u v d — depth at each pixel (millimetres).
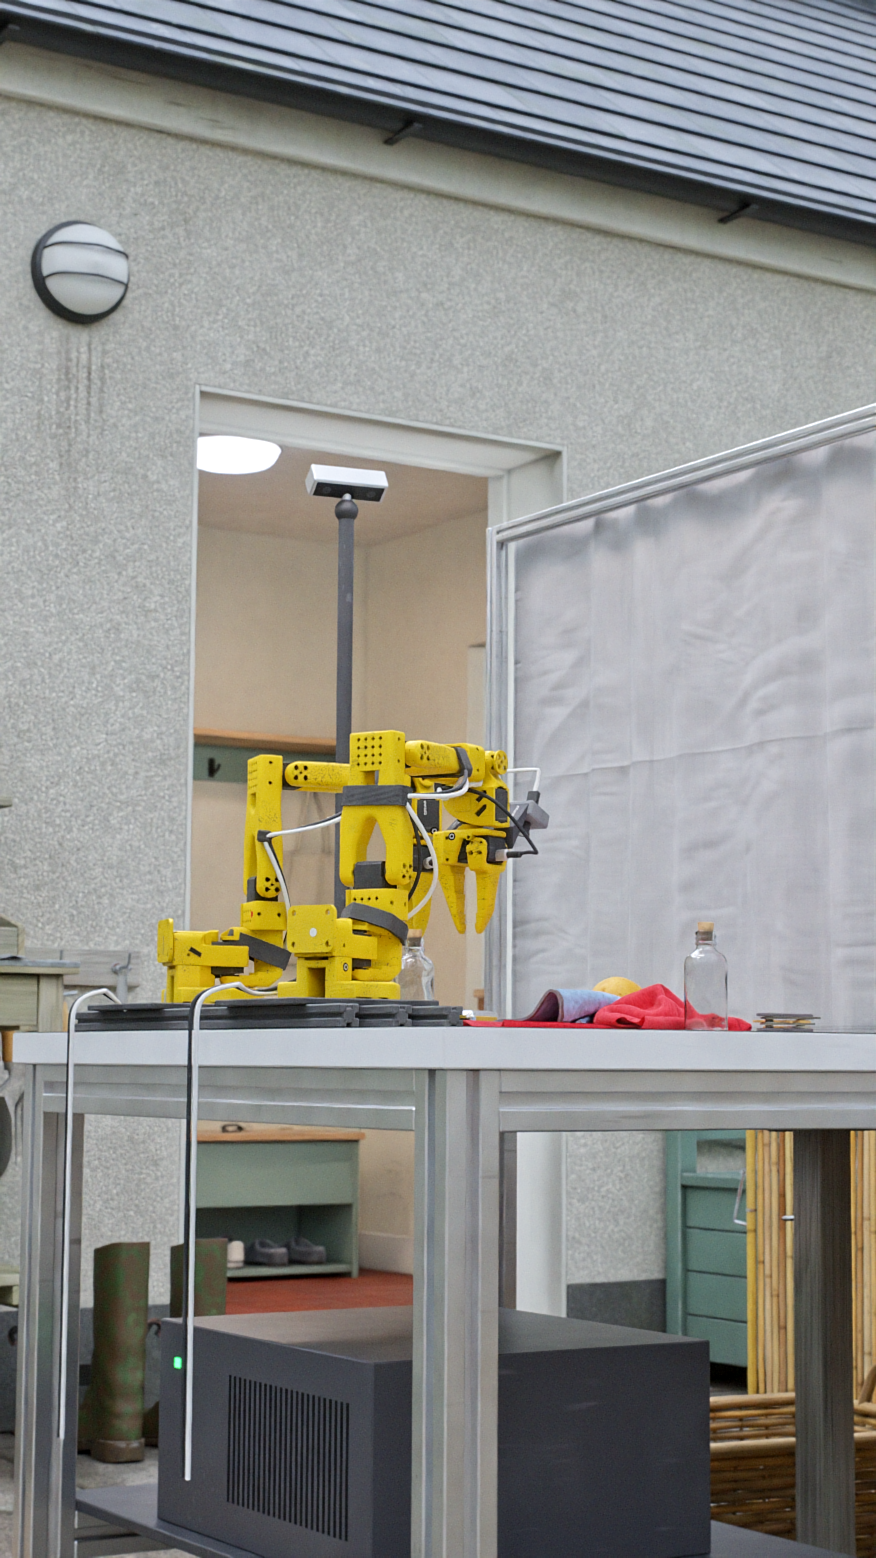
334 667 8475
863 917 2453
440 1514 1879
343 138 5199
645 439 5591
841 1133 2627
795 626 2558
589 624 2884
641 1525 2247
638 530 2795
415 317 5289
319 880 8282
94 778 4790
